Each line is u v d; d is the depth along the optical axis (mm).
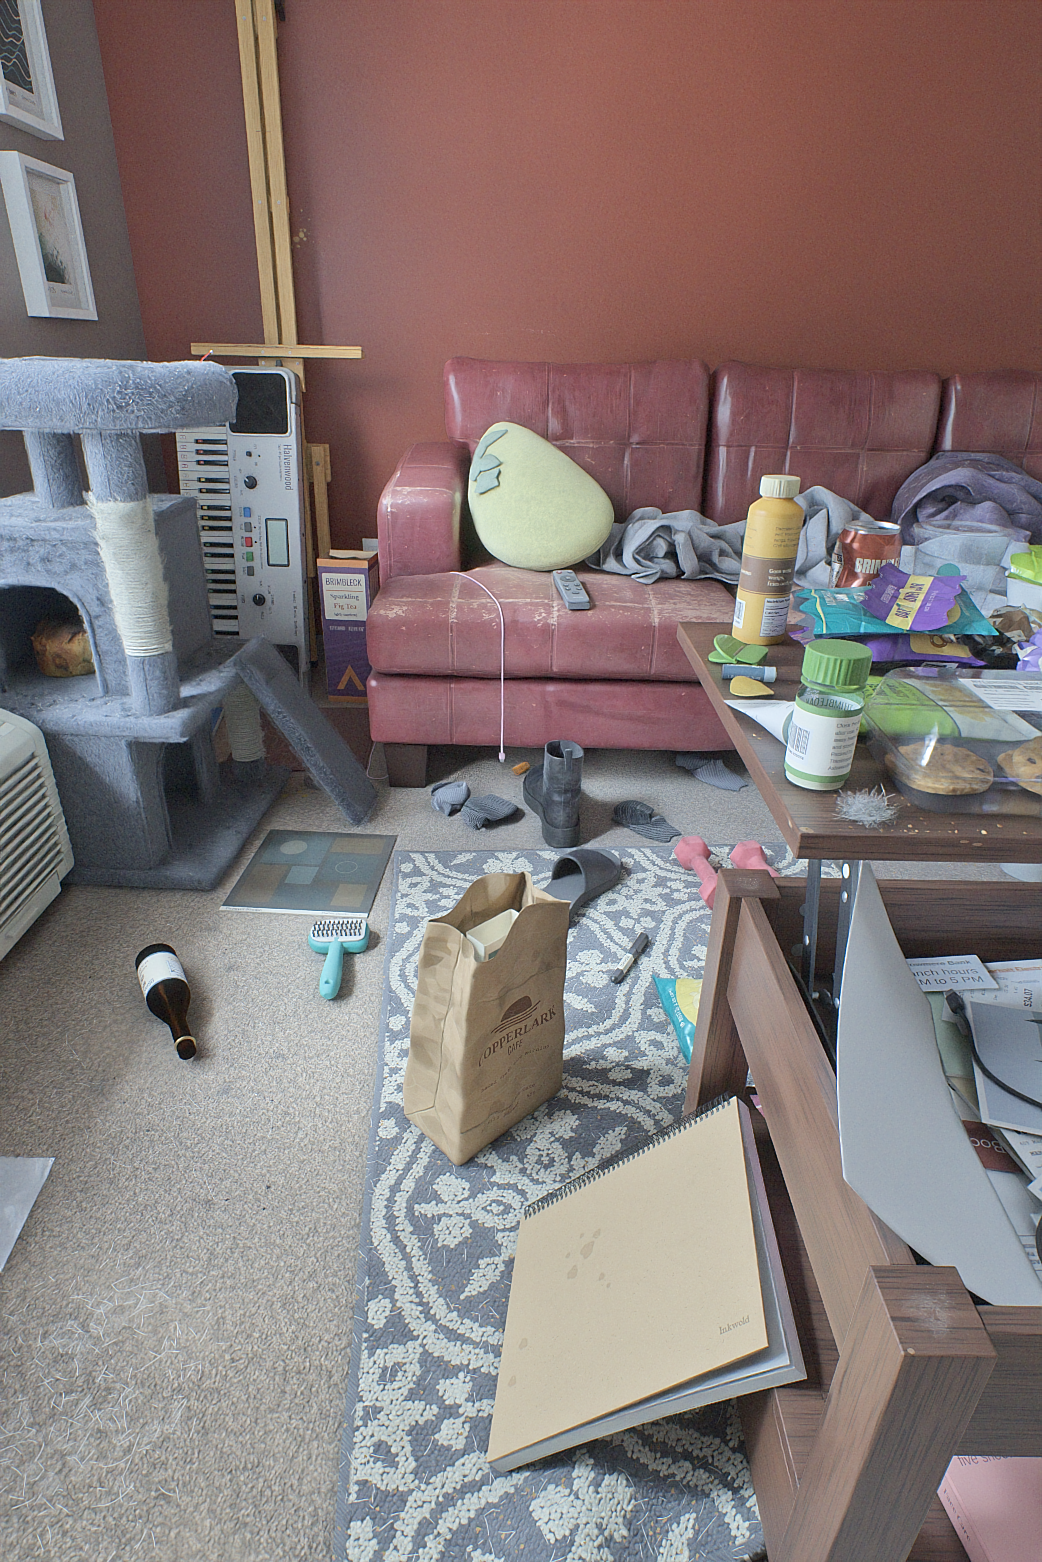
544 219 2237
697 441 2161
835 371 2143
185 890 1583
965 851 568
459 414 2134
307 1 2044
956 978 786
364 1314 885
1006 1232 564
